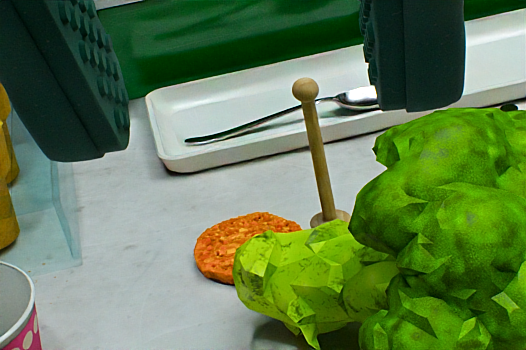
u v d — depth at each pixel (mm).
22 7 119
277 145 643
